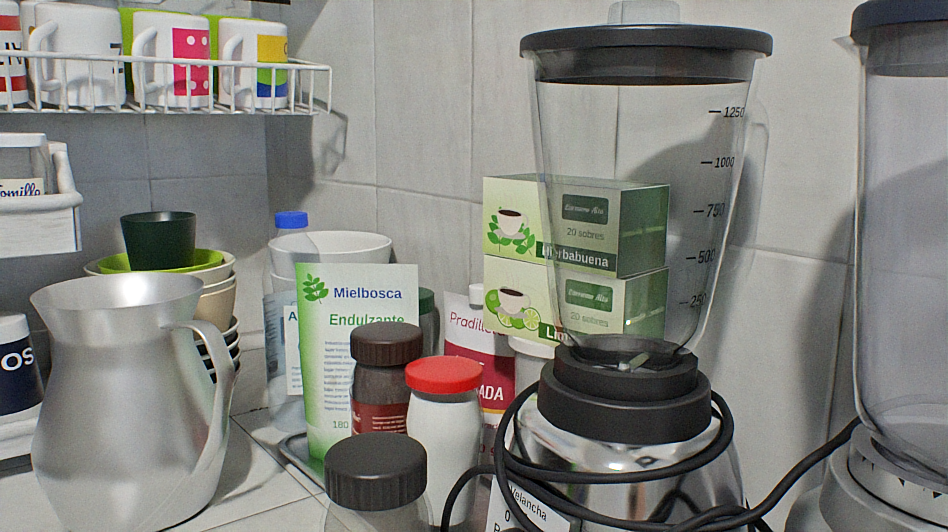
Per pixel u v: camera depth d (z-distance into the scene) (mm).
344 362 681
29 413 672
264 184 1097
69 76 720
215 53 899
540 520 426
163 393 563
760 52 384
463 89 759
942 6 247
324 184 1002
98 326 533
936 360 426
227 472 680
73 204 643
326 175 996
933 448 357
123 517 556
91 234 964
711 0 517
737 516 391
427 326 869
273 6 1023
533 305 576
